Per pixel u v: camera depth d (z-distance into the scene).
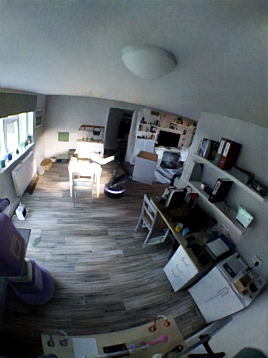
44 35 0.286
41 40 0.320
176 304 1.295
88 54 0.547
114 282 1.525
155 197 2.201
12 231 0.821
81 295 1.250
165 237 2.268
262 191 0.974
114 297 1.327
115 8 0.187
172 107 2.832
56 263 1.549
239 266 1.056
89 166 2.780
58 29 0.267
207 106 1.398
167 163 5.880
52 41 0.352
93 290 1.356
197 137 2.119
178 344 0.436
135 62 0.477
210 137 1.855
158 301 1.337
